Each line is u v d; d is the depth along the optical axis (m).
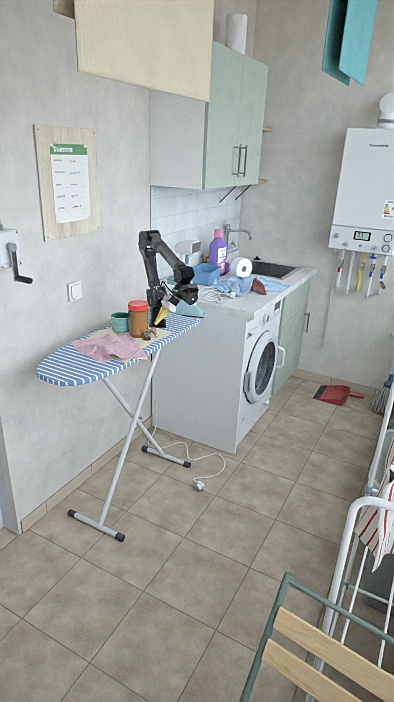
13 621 1.738
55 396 2.120
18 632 1.700
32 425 2.031
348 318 3.360
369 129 2.629
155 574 1.954
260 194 3.356
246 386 2.623
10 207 1.672
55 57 1.694
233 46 2.506
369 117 2.865
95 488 2.425
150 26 0.930
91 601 1.827
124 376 2.589
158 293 1.945
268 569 2.001
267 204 3.357
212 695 1.531
